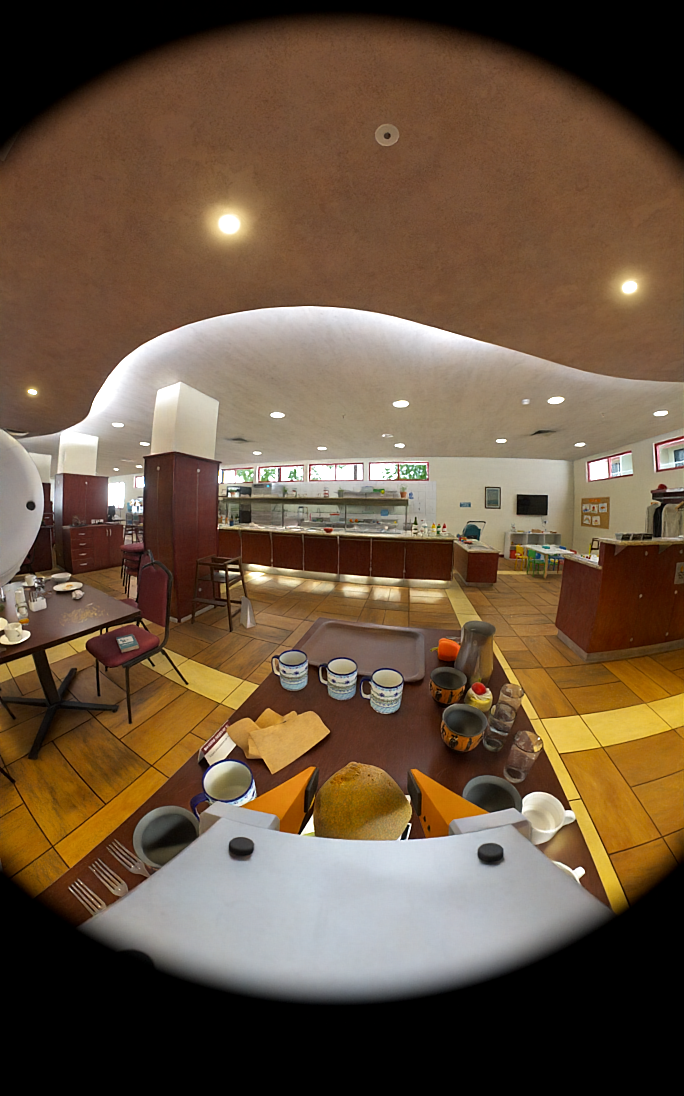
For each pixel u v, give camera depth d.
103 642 1.155
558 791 0.249
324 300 1.255
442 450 5.943
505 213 0.575
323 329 1.790
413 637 0.989
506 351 1.814
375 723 0.537
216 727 1.175
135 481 10.480
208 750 0.378
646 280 0.552
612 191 0.285
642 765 0.494
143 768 0.769
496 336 1.413
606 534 4.278
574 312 0.985
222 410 3.505
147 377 2.275
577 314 0.990
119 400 2.713
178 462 2.518
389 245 0.855
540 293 0.943
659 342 0.873
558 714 1.085
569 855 0.125
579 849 0.126
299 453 6.833
